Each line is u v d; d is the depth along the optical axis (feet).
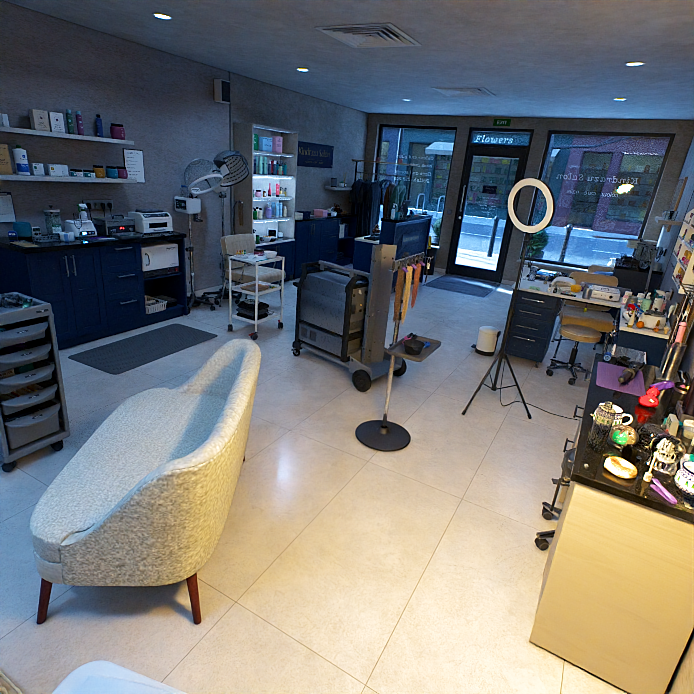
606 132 22.858
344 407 11.704
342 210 28.060
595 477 5.241
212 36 12.990
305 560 7.150
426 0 8.775
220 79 17.528
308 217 23.892
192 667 5.583
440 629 6.286
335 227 25.856
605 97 17.074
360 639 6.059
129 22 12.466
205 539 5.755
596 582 5.541
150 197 16.530
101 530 5.238
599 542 5.390
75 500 5.843
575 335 13.876
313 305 13.570
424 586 6.895
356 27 10.771
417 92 19.058
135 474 6.347
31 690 5.261
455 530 8.014
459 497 8.832
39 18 12.515
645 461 5.559
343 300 12.746
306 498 8.445
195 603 5.995
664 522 4.993
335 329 13.178
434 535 7.862
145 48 15.130
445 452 10.203
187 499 5.181
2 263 12.612
